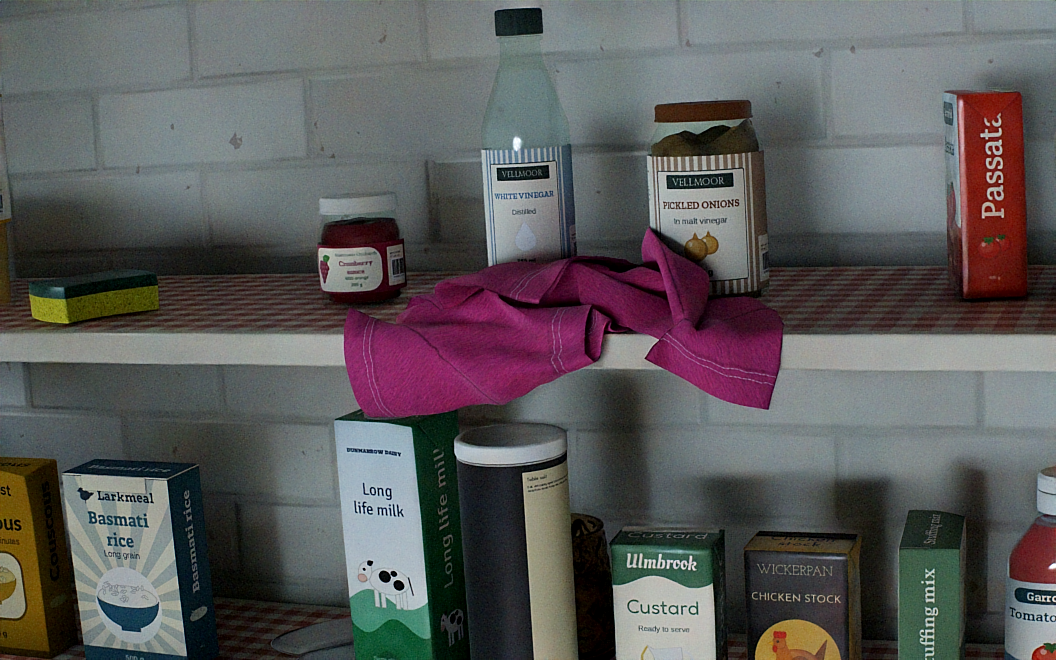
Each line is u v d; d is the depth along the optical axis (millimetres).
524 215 1157
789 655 1158
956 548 1080
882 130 1278
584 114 1362
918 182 1274
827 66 1285
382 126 1427
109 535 1355
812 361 1009
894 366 991
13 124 1566
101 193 1541
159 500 1331
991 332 973
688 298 1044
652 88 1338
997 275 1080
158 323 1218
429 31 1398
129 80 1511
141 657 1364
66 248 1565
